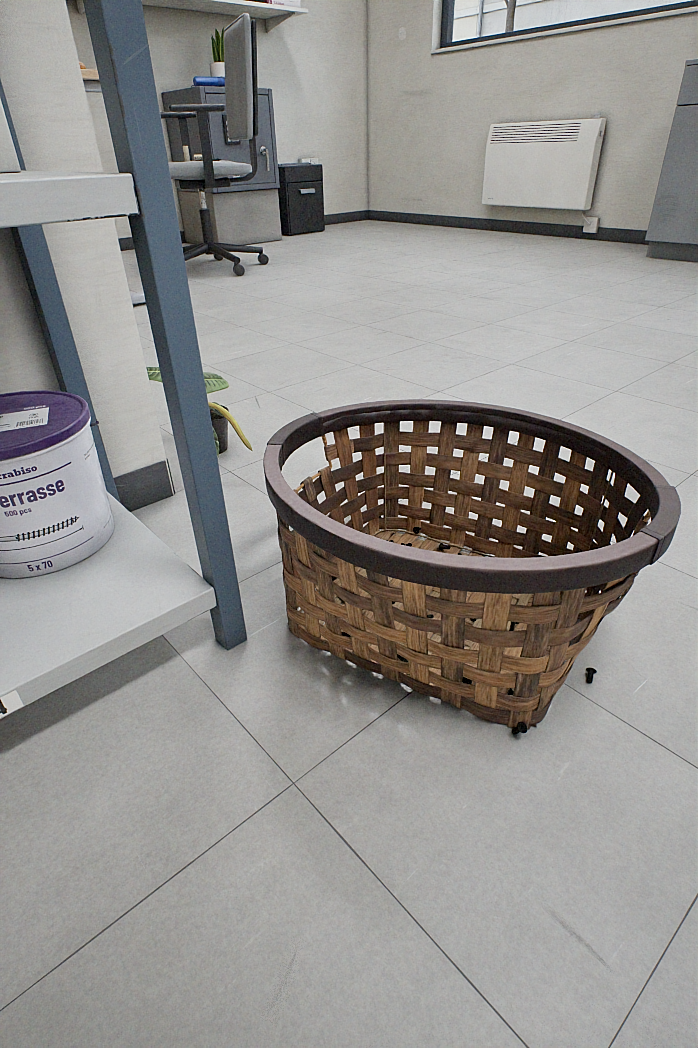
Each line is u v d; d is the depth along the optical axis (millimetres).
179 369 520
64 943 451
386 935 450
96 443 866
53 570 683
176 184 2759
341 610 622
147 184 443
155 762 583
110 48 395
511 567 485
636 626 727
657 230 2810
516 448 785
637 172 3177
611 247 3226
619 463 659
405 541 890
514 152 3540
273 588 808
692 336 1765
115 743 603
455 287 2447
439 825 522
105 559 705
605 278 2522
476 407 781
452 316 2042
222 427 1139
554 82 3317
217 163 2586
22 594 653
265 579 825
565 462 743
